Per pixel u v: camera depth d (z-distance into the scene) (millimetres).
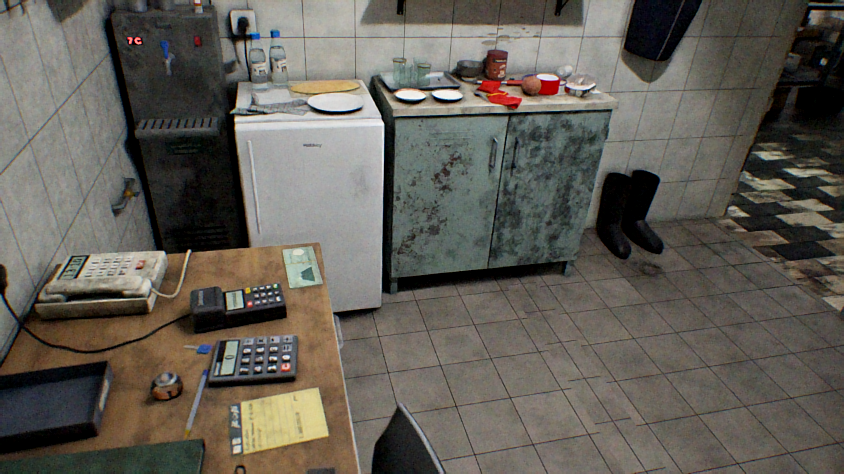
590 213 2968
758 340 2295
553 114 2132
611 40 2474
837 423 1938
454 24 2275
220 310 1053
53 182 1307
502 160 2194
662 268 2720
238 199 2271
